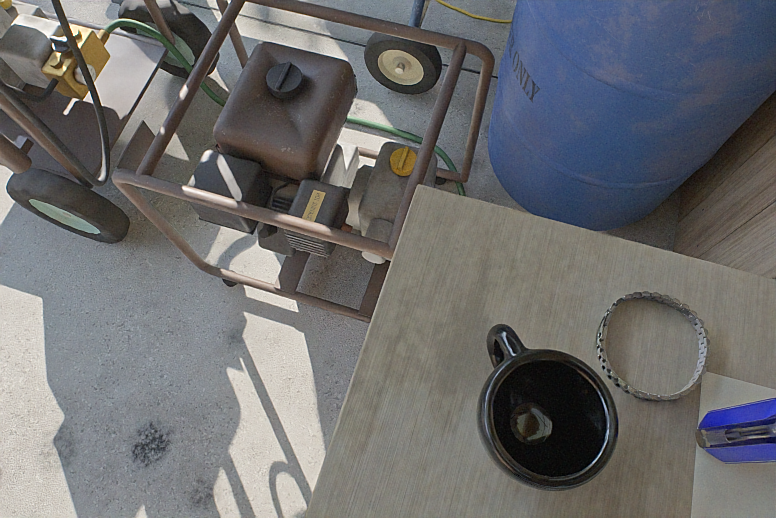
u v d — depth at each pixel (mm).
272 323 1235
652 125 864
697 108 817
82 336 1232
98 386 1190
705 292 328
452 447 299
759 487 289
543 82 926
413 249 342
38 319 1248
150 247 1309
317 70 997
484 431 251
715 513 285
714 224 1087
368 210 1035
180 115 886
